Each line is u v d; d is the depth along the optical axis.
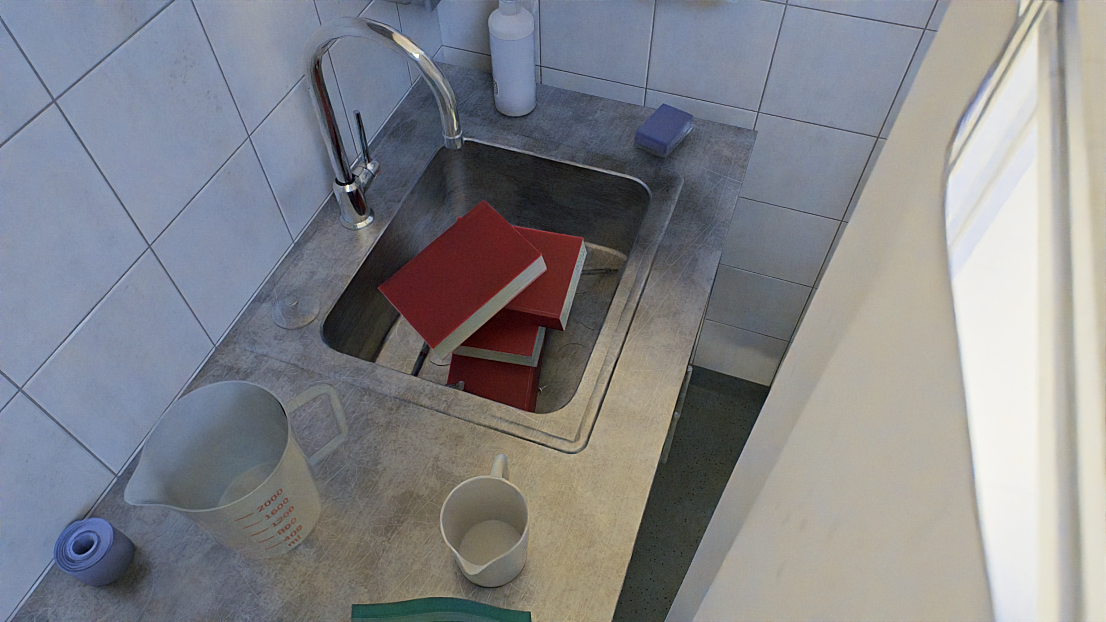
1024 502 0.434
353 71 1.168
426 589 0.833
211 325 1.006
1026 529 0.452
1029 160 0.225
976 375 0.353
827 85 1.227
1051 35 0.182
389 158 1.252
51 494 0.823
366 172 1.139
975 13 0.196
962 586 0.097
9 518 0.779
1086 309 0.120
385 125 1.306
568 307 1.082
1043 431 0.123
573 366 1.207
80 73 0.717
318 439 0.944
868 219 0.264
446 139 0.949
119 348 0.860
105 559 0.809
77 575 0.805
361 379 0.992
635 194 1.239
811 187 1.395
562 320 1.062
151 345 0.908
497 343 1.092
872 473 0.139
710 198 1.192
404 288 1.050
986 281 0.309
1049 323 0.133
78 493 0.860
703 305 1.065
